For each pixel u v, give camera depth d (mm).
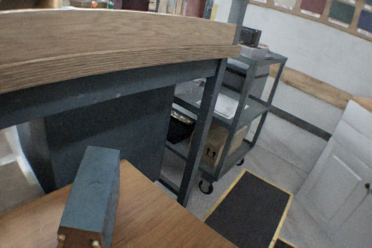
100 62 362
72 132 607
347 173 1044
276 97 2564
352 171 1019
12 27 229
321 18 1961
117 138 770
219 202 655
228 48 679
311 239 1089
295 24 2173
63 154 612
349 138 1046
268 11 2321
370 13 1609
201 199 1272
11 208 575
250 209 644
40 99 340
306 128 2408
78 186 188
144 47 429
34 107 336
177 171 1453
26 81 274
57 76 311
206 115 843
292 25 2198
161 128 954
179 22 470
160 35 447
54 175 612
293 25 2191
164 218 283
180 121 1636
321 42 2050
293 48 2270
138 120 816
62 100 376
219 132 1318
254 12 2432
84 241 149
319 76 2166
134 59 418
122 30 371
